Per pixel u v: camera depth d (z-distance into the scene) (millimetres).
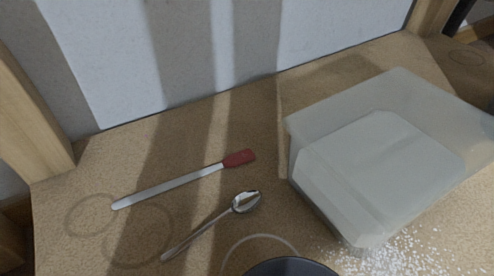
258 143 467
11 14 350
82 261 338
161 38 451
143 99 501
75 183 407
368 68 623
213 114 511
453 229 380
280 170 432
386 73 612
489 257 360
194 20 461
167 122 493
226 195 400
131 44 434
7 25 354
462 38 974
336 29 648
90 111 466
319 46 653
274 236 363
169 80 504
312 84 580
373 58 650
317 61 636
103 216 375
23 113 344
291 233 367
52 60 395
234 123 497
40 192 397
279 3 525
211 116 507
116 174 419
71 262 338
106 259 340
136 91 485
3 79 315
